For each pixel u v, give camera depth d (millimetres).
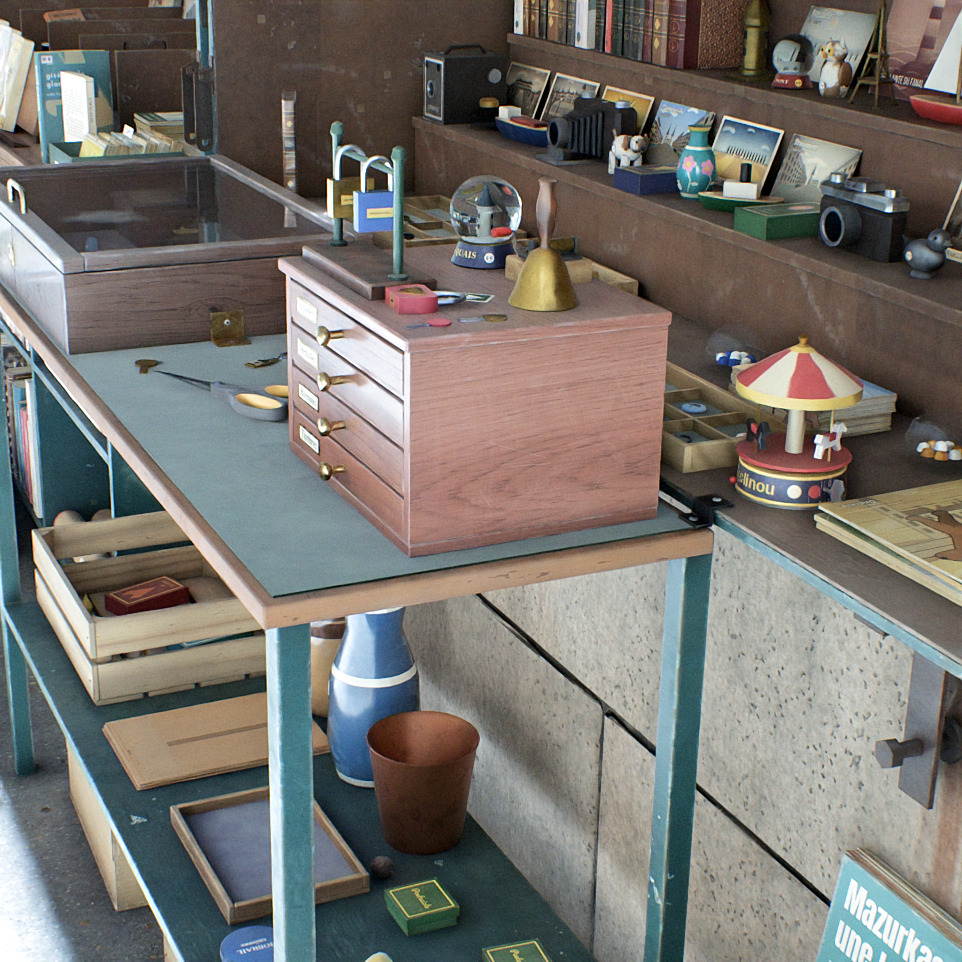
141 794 2203
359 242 1633
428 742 2149
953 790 1448
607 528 1513
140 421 1766
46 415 3522
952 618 1312
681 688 1599
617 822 2021
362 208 1507
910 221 1998
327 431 1526
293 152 2580
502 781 2314
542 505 1479
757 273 1994
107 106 3184
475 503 1449
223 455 1673
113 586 2781
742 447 1562
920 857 1501
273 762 1453
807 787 1647
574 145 2429
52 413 3526
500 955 1857
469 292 1515
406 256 1644
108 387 1874
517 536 1478
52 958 2389
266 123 2757
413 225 2569
